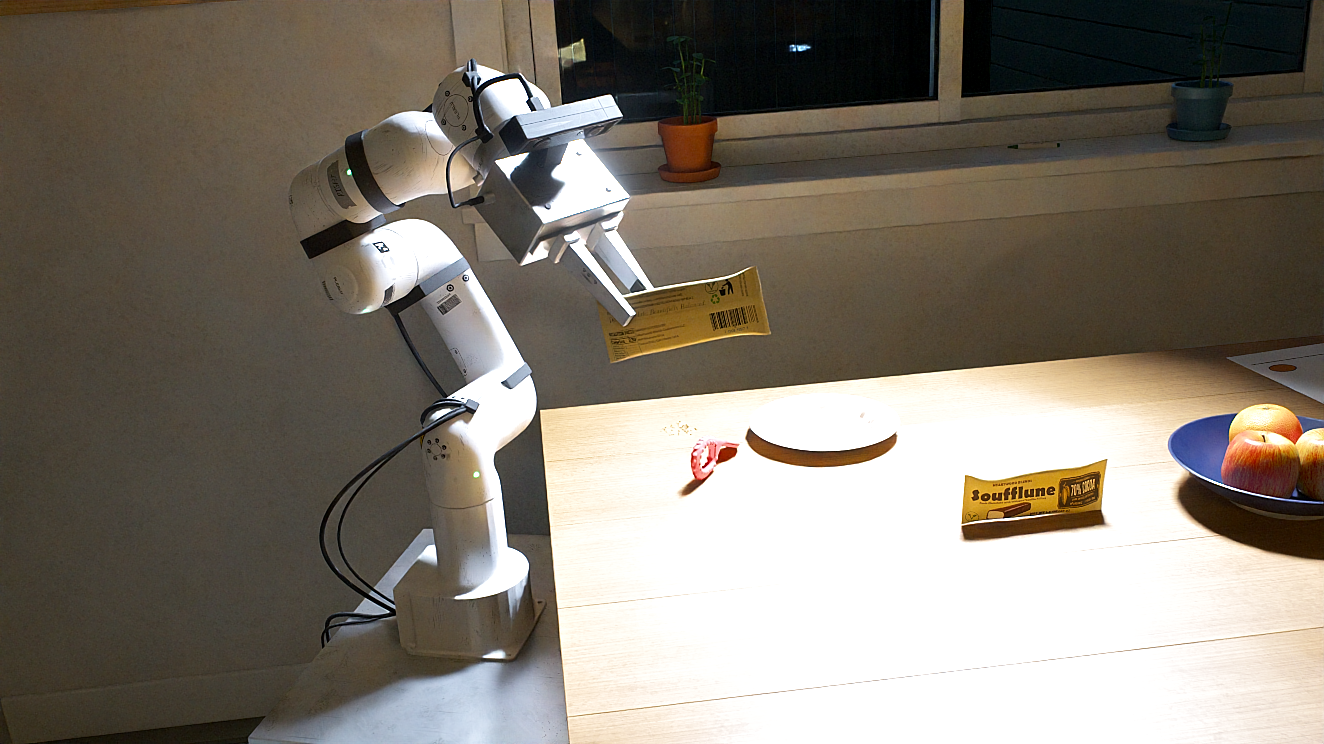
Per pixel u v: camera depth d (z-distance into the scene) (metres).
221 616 2.296
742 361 2.247
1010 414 1.620
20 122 1.965
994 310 2.272
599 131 1.163
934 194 2.169
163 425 2.160
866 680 1.083
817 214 2.156
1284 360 1.744
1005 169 2.147
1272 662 1.074
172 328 2.104
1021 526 1.331
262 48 1.971
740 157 2.263
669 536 1.355
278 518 2.244
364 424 2.203
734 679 1.095
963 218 2.190
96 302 2.075
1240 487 1.314
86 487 2.181
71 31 1.930
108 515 2.203
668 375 2.239
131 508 2.204
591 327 2.192
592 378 2.224
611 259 1.171
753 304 1.103
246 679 2.331
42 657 2.281
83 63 1.947
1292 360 1.742
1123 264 2.271
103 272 2.059
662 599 1.231
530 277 2.148
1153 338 2.329
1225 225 2.269
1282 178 2.236
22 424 2.130
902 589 1.223
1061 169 2.159
